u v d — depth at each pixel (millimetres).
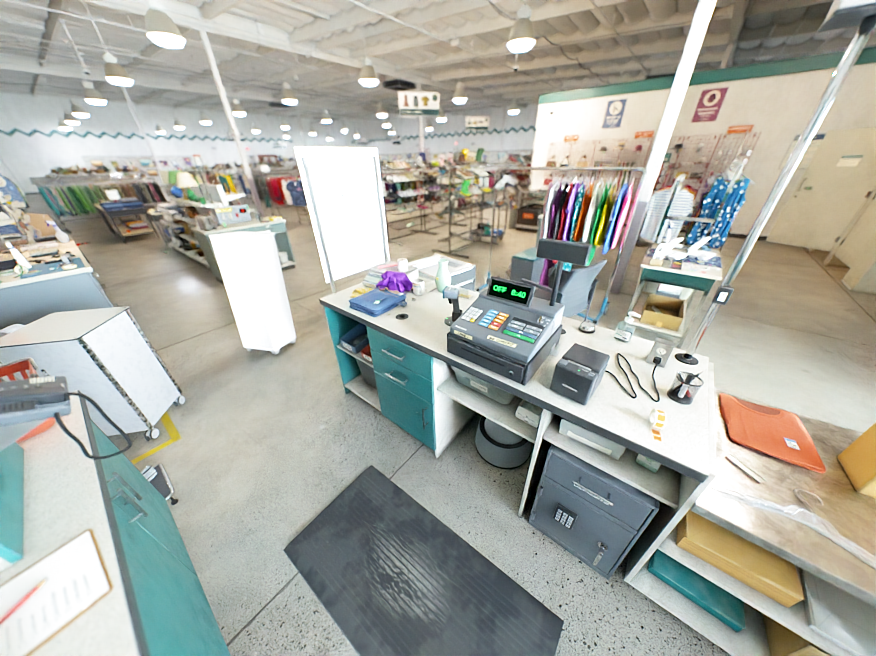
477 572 1379
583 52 10446
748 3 6601
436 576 1369
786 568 987
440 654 1155
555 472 1274
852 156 4566
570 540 1406
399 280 1999
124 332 1941
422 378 1587
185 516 1631
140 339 2056
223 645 1101
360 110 23523
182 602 999
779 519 877
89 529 755
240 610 1286
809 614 933
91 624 603
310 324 3505
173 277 5023
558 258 1204
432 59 11443
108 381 1813
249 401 2400
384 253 2315
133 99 20990
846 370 2606
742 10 6046
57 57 10813
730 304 3765
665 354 1256
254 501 1695
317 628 1232
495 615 1250
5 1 7424
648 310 3293
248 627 1239
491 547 1474
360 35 8731
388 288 1958
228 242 2496
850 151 4573
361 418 2221
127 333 1962
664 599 1212
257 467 1882
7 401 710
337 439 2058
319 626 1237
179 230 6271
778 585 949
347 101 21205
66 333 1685
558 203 3061
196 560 1450
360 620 1244
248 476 1830
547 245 1210
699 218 3557
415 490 1733
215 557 1460
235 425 2184
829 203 4860
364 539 1507
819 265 4963
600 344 1450
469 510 1630
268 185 9576
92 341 1731
